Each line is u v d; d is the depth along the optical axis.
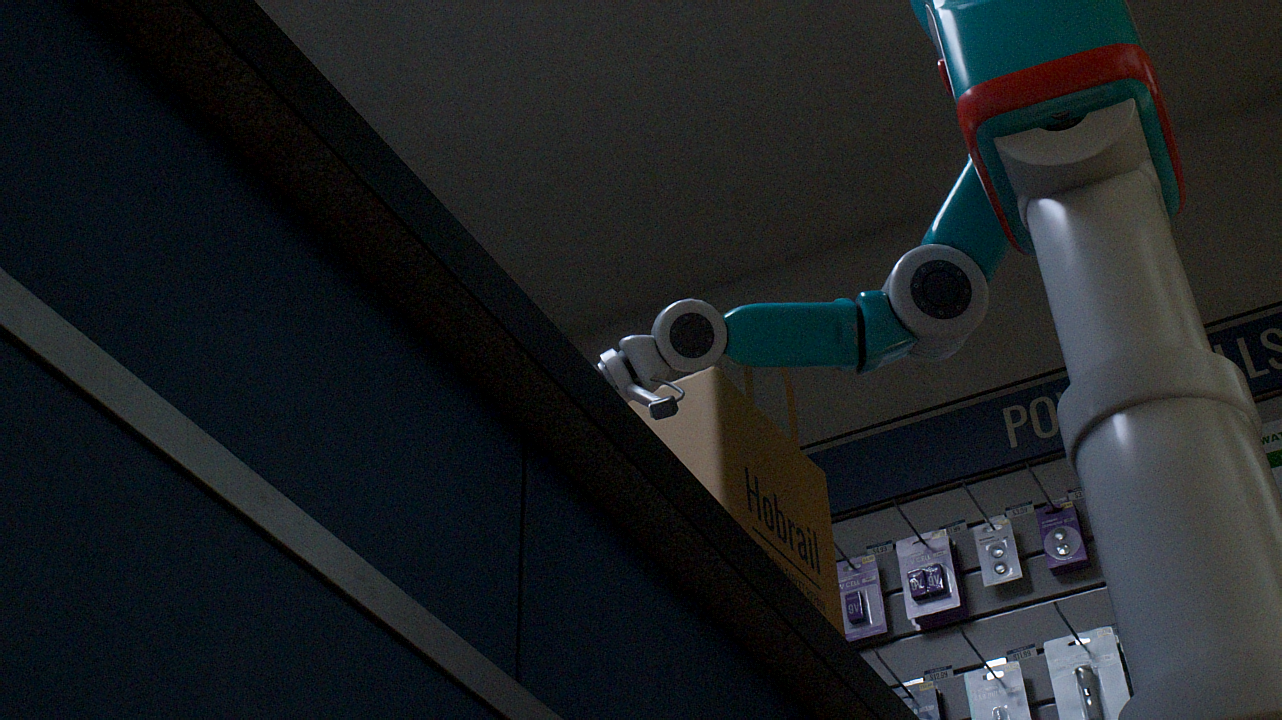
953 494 2.766
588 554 0.993
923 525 2.755
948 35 1.221
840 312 1.326
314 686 0.711
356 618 0.757
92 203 0.699
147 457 0.670
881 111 3.024
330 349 0.822
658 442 1.049
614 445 0.996
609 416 0.996
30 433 0.617
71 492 0.624
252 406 0.747
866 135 3.066
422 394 0.887
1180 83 2.983
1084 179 1.120
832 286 3.217
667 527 1.057
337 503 0.778
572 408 0.969
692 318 1.316
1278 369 2.621
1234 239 2.853
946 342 1.322
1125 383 0.993
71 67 0.721
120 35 0.768
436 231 0.884
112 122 0.732
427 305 0.904
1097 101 1.132
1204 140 3.021
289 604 0.717
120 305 0.690
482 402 0.944
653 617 1.041
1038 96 1.141
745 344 1.318
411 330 0.902
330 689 0.721
